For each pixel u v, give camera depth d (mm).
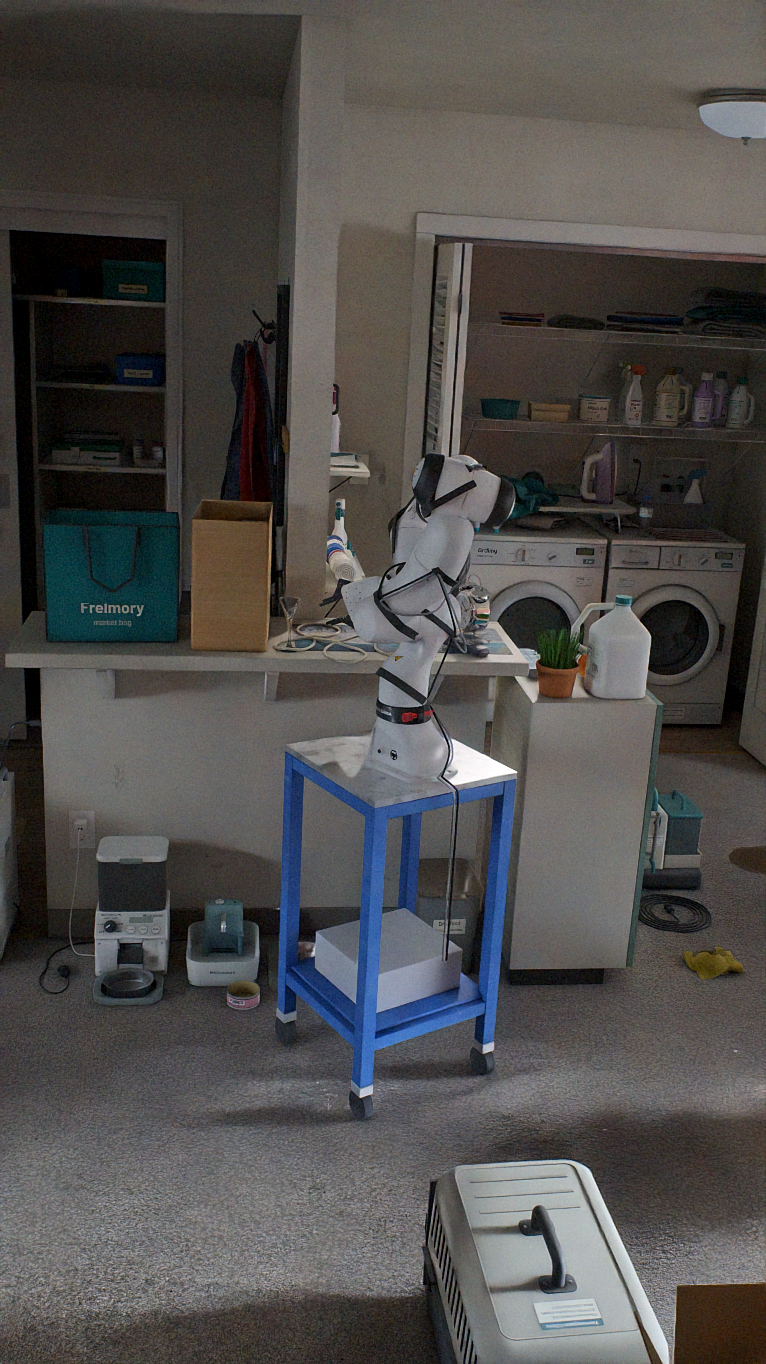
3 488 4789
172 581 3180
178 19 3227
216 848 3589
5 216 4480
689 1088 3067
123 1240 2479
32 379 4913
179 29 3354
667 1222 2612
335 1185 2665
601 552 5420
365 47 3454
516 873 3395
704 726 5756
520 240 4708
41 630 3271
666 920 3893
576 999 3432
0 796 3382
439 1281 2209
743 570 6017
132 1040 3132
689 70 3517
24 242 4938
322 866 3646
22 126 4387
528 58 3478
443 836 3665
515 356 5864
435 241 4718
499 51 3403
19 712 5033
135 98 4405
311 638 3324
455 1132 2856
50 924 3583
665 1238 2567
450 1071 3080
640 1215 2628
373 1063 2847
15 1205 2555
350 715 3521
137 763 3486
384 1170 2719
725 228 4781
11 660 3066
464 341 4485
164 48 3640
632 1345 1935
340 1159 2746
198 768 3512
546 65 3565
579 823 3361
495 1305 1989
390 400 4818
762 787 5052
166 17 3211
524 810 3330
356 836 3631
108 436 5366
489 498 2589
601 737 3295
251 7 3040
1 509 4792
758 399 5877
